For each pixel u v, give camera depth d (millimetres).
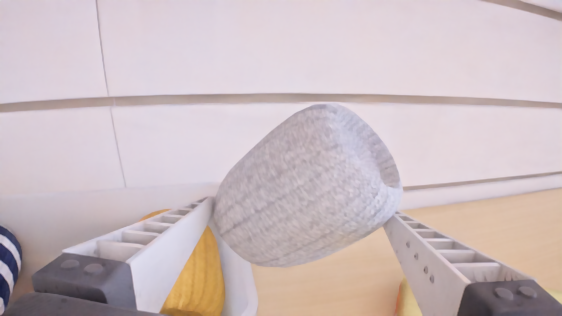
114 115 230
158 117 238
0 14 177
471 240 284
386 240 282
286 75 243
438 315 81
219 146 260
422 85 269
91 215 226
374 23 236
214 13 211
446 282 79
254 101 260
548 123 326
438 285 84
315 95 268
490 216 319
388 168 140
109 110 227
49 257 226
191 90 234
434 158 312
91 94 219
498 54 269
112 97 235
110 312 51
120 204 229
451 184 352
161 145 249
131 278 73
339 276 242
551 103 328
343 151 111
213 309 165
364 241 280
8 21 180
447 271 79
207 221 143
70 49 201
